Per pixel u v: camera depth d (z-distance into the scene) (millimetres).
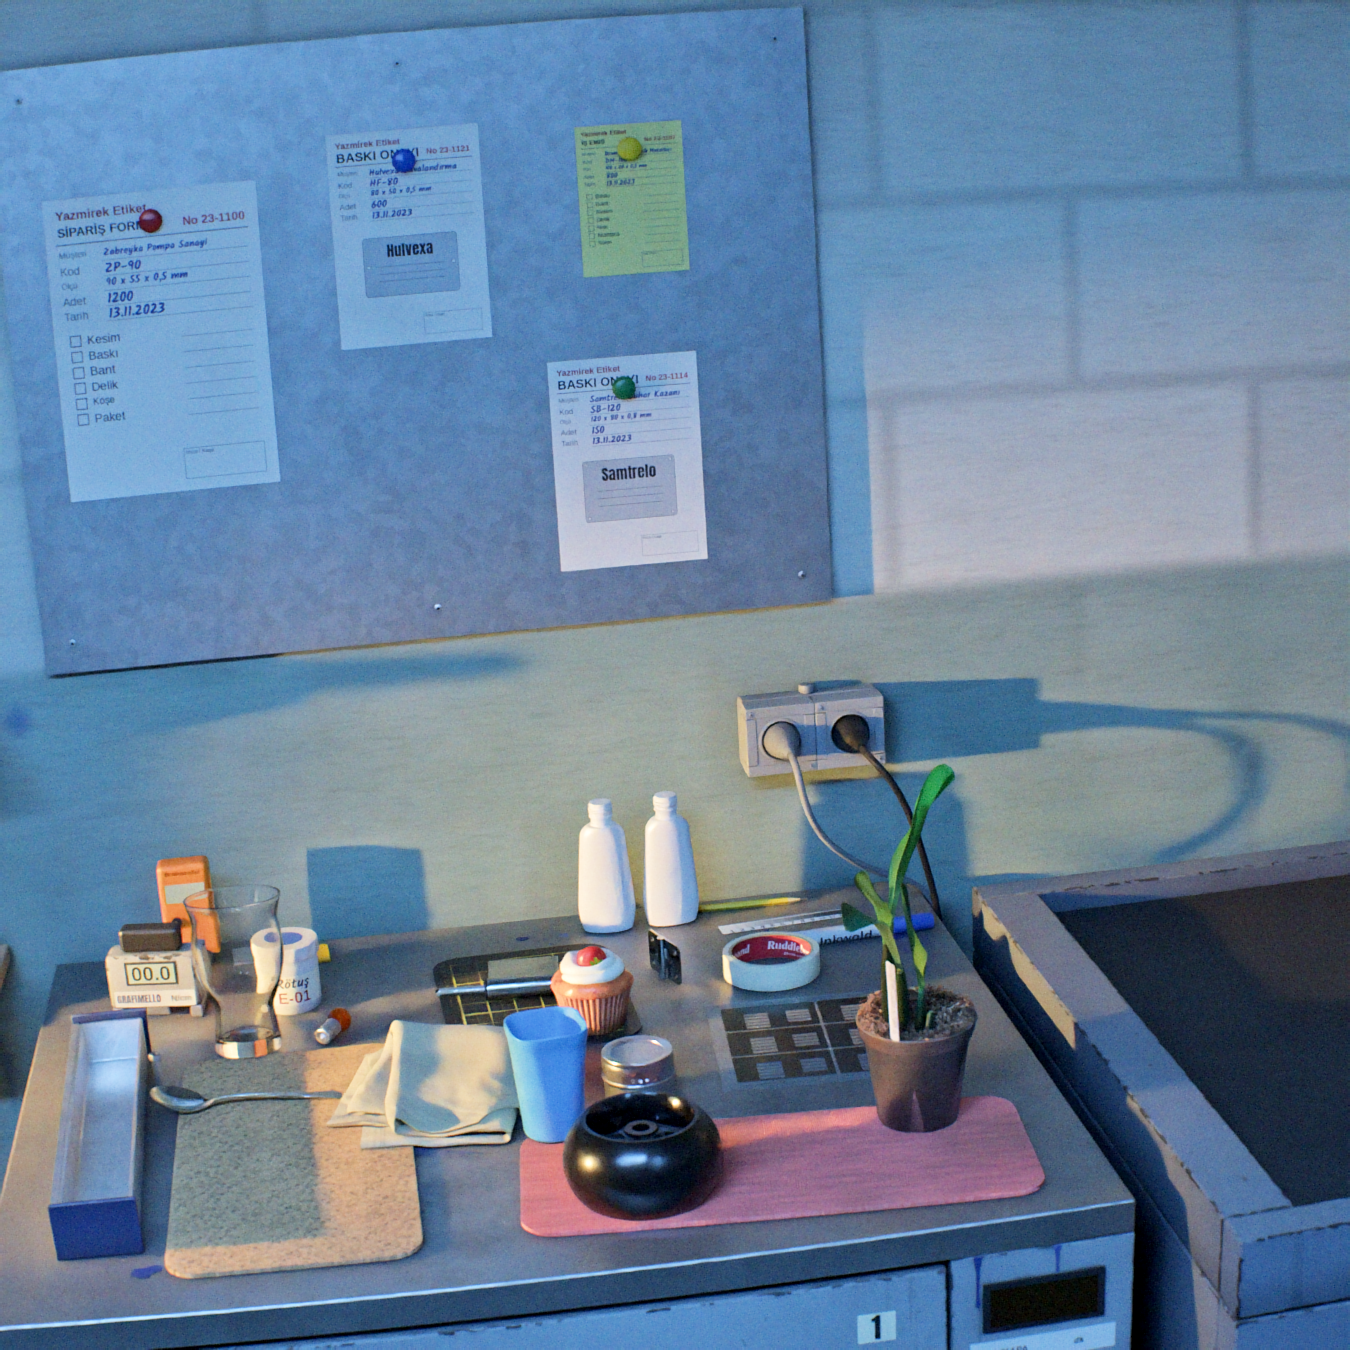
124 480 2331
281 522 2365
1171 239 2433
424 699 2448
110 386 2305
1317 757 2608
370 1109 2028
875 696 2461
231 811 2450
